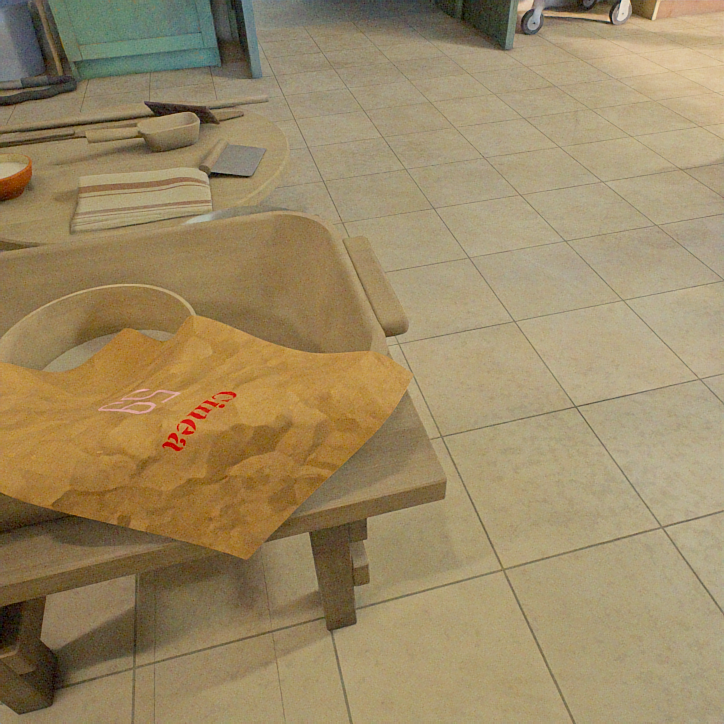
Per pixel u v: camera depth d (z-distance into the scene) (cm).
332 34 285.0
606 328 119.4
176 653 75.4
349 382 49.1
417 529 87.4
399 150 185.2
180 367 54.9
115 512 48.2
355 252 64.2
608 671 72.3
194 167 123.0
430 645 75.2
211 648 75.8
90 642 76.8
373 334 53.7
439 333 119.9
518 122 198.6
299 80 237.0
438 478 57.7
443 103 213.6
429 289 131.0
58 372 63.0
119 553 52.8
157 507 49.3
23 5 236.3
